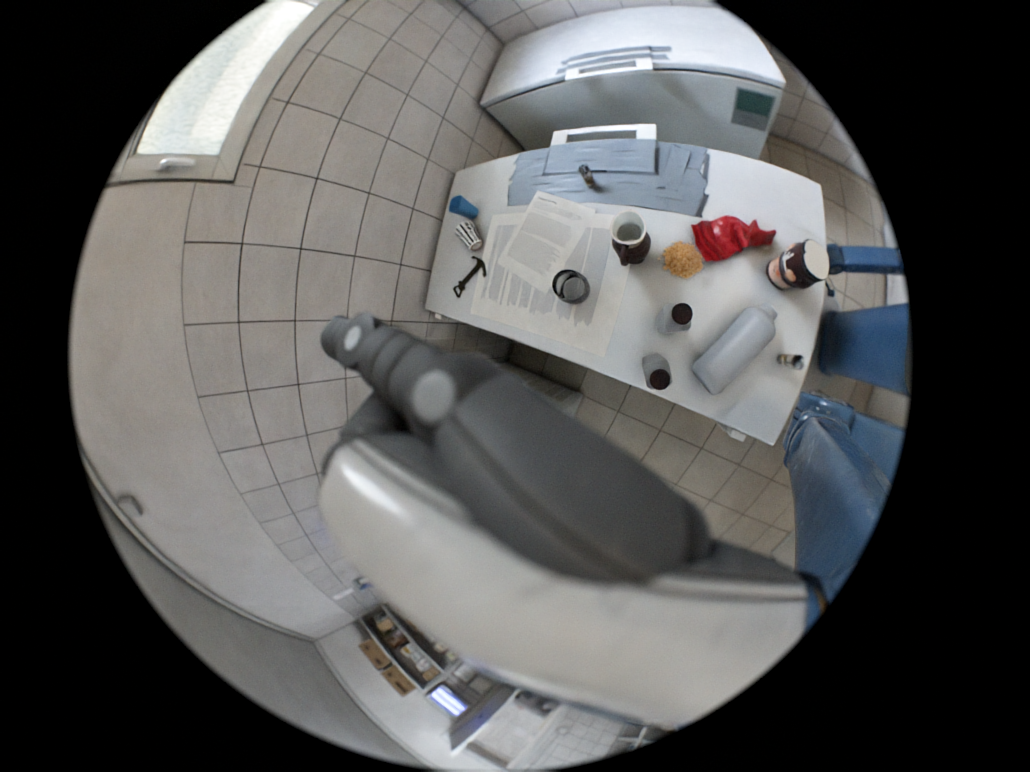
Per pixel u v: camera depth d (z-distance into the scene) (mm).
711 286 324
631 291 446
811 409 92
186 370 292
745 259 259
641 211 396
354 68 274
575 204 498
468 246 695
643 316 435
